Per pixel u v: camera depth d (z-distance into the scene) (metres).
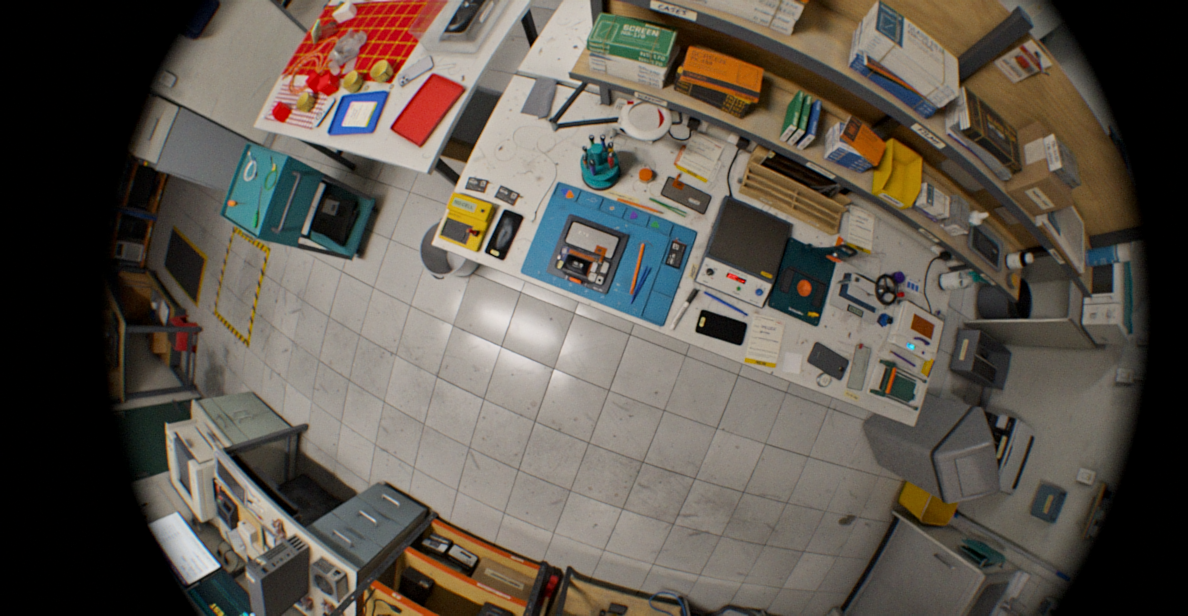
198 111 1.079
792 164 0.921
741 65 0.642
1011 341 1.618
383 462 1.787
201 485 0.916
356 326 1.815
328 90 1.015
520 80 1.070
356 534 1.232
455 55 1.054
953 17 0.310
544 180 1.057
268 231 1.066
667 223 1.050
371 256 1.830
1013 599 0.816
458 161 1.677
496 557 1.673
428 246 1.651
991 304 1.689
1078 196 0.386
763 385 1.814
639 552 1.778
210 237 1.832
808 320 1.033
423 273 1.827
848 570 1.770
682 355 1.818
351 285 1.823
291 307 1.816
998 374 1.696
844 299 1.034
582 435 1.802
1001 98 0.375
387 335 1.814
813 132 0.651
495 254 1.040
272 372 1.799
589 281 1.029
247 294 1.817
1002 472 1.217
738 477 1.796
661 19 0.646
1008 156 0.379
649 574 1.772
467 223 1.031
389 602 1.036
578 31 1.078
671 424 1.805
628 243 1.048
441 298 1.823
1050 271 1.319
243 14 1.019
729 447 1.802
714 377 1.815
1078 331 0.962
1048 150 0.321
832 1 0.427
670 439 1.803
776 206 1.040
